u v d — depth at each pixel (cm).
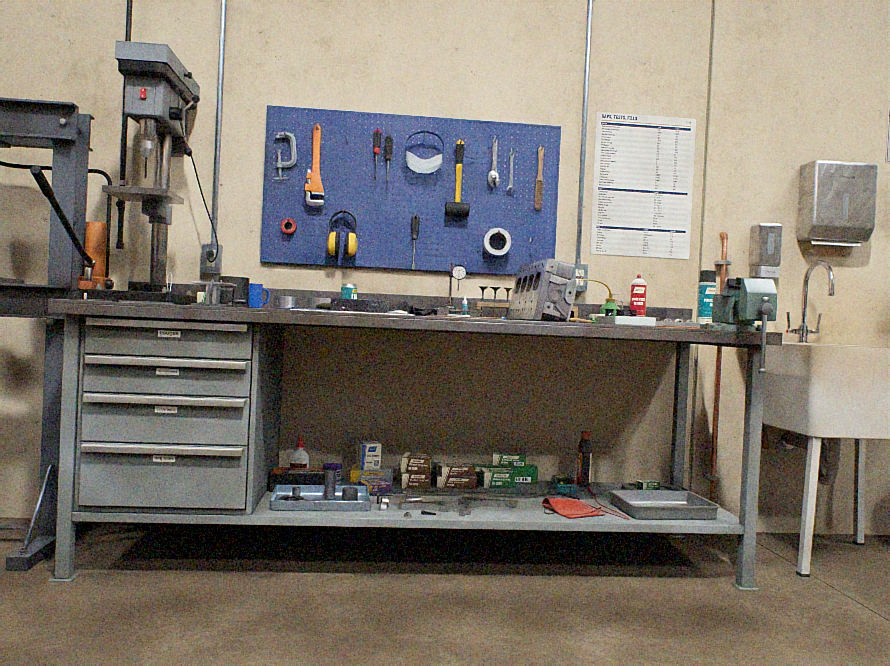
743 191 331.6
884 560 300.5
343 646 199.9
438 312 282.1
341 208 312.9
